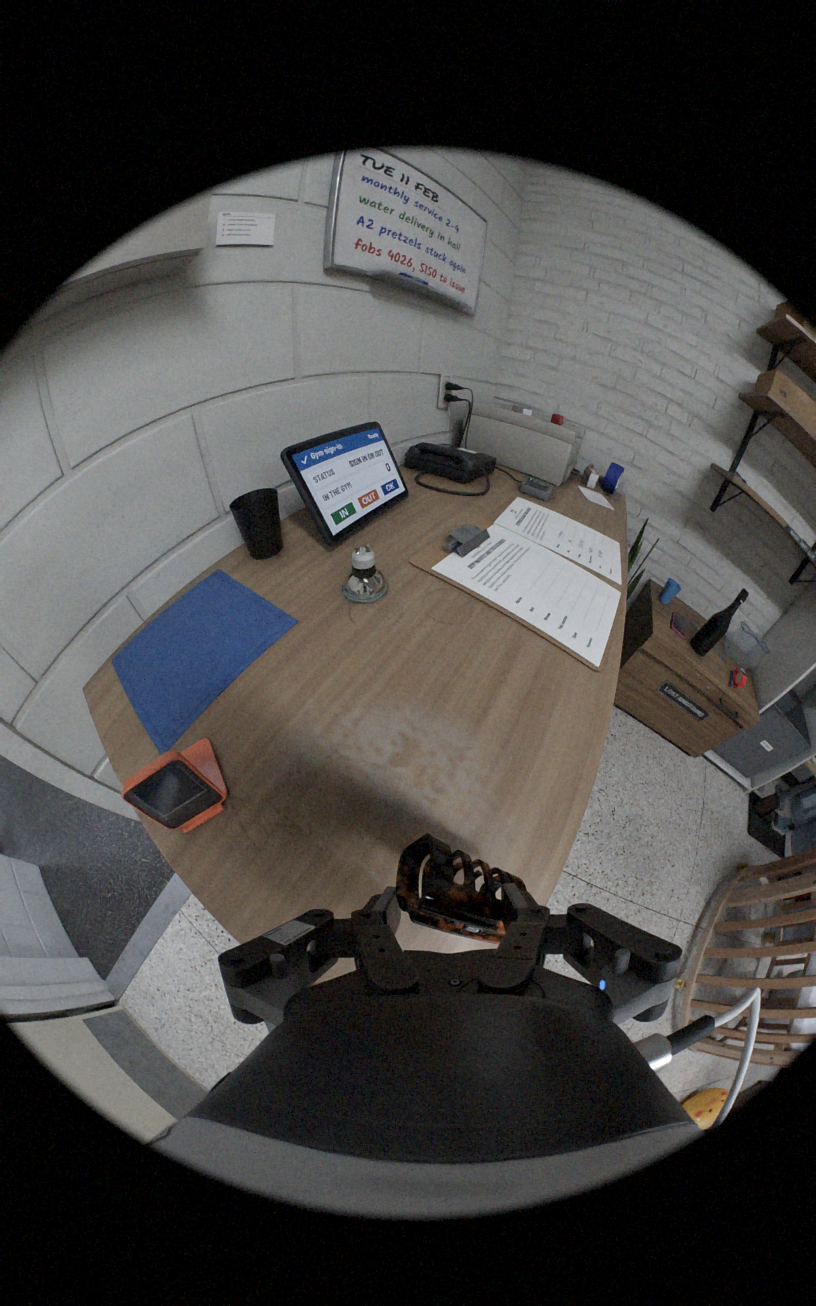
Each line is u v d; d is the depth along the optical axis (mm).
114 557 258
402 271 222
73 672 254
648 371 457
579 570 465
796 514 371
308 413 398
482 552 460
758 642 703
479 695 317
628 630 1137
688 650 824
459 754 280
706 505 679
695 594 952
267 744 270
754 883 660
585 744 292
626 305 277
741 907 611
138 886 637
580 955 75
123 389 122
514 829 243
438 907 114
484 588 407
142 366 118
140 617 345
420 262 213
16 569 115
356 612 372
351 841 230
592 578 457
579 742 293
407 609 380
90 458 148
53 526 146
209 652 323
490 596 399
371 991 50
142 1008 331
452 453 618
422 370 524
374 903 123
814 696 595
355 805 248
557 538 535
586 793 262
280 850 218
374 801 251
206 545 399
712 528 719
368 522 504
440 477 668
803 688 670
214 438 293
